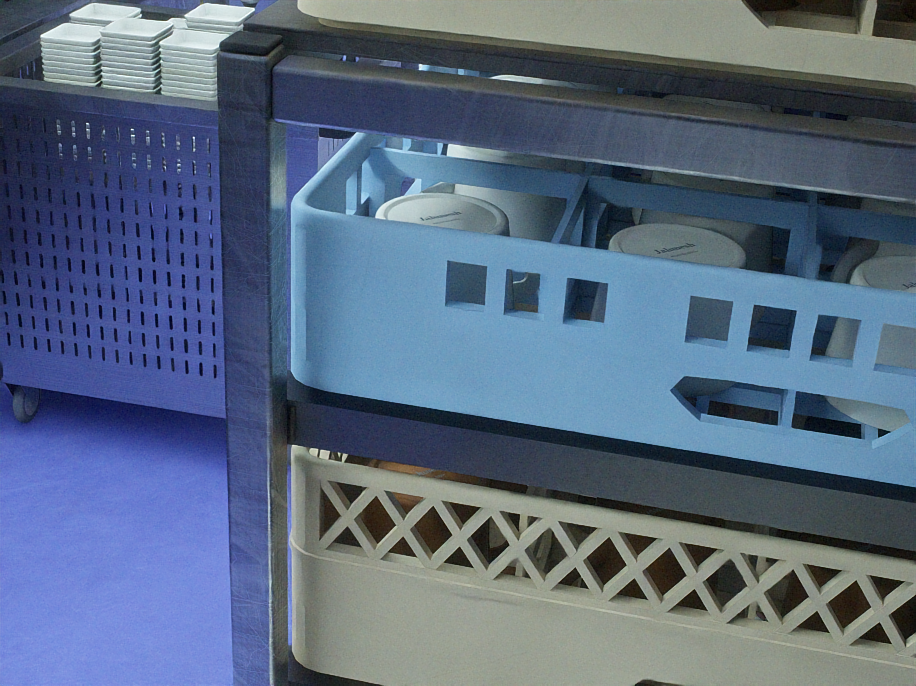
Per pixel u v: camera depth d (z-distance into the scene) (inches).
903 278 27.08
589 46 23.78
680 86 23.71
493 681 30.23
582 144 23.40
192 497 131.45
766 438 26.22
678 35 23.37
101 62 126.48
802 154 22.61
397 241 26.24
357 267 26.67
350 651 30.80
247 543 28.65
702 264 25.22
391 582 29.72
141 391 132.67
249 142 24.76
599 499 30.73
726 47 23.27
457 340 26.85
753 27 23.04
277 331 26.72
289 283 124.13
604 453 26.94
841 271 30.51
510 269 28.74
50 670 109.06
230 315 26.39
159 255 125.80
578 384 26.65
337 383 27.90
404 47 24.55
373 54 24.73
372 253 26.47
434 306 26.65
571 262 25.61
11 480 132.37
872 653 27.71
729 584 33.71
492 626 29.60
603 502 30.63
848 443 25.96
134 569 121.13
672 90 23.77
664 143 23.07
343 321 27.25
